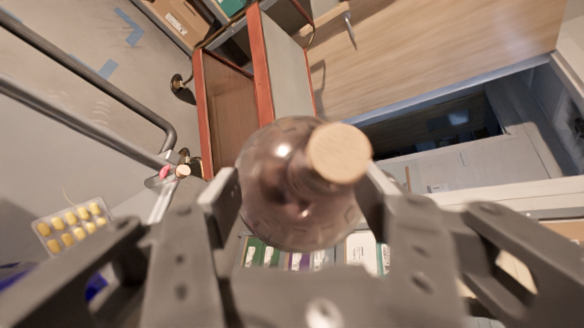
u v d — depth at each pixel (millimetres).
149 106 1315
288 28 1771
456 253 69
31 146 307
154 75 1379
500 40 1457
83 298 55
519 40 1443
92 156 359
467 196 1339
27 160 302
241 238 1625
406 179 3243
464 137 4485
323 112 2185
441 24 1427
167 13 1388
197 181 1473
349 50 1645
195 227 68
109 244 63
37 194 303
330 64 1757
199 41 1623
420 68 1686
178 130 1436
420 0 1337
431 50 1567
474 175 2792
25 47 941
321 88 1955
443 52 1567
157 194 429
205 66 1314
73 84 1047
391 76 1772
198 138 1546
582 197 1084
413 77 1754
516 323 56
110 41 1214
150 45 1397
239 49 1970
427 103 3693
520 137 2712
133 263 71
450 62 1618
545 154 2470
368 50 1626
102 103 1126
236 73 1527
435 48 1552
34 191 301
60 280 52
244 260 1540
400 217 66
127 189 390
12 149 293
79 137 351
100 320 63
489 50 1516
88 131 358
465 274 70
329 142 65
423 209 69
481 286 65
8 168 287
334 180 64
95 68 1132
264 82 1004
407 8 1380
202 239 54
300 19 1704
